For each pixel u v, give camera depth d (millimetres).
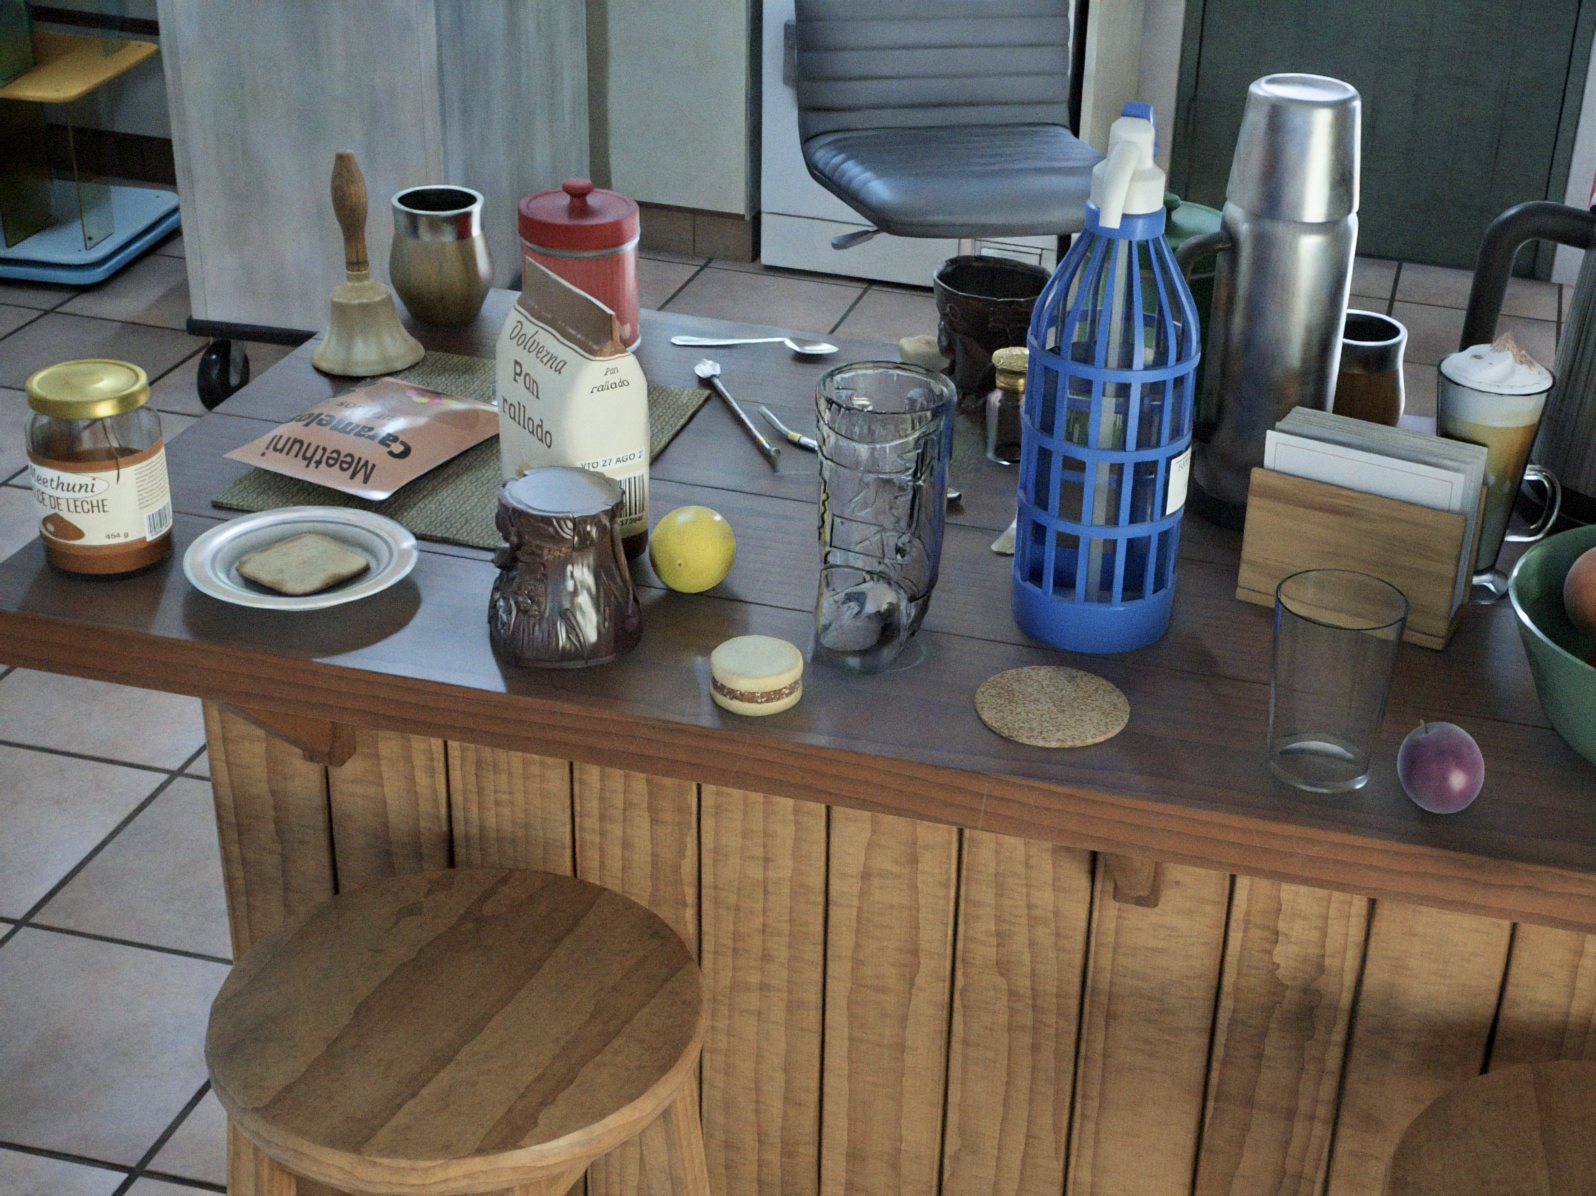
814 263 4647
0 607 1413
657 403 1740
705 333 1879
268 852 1788
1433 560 1458
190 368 4067
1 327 4173
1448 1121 1484
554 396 1439
